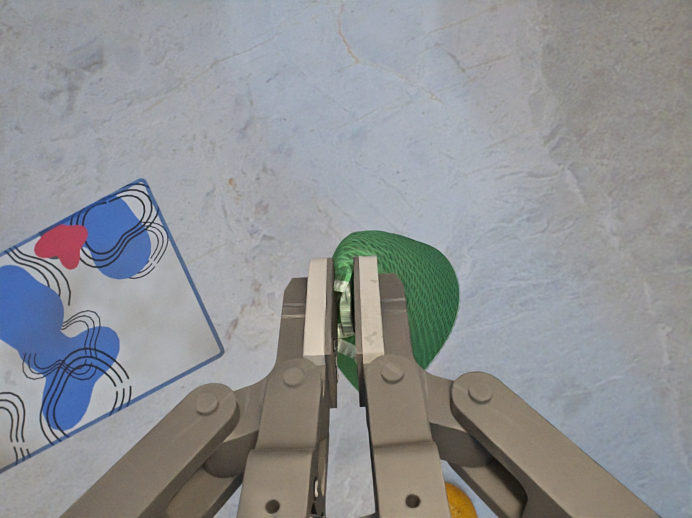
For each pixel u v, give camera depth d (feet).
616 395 1.658
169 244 1.872
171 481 0.335
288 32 1.941
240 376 1.785
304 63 1.918
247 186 1.875
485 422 0.355
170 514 0.382
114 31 2.014
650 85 1.781
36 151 1.977
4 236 1.943
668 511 1.600
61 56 2.022
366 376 0.387
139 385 1.813
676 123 1.755
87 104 1.983
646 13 1.816
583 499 0.314
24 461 1.820
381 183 1.828
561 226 1.746
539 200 1.765
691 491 1.601
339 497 1.700
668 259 1.699
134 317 1.848
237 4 1.977
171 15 1.999
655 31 1.804
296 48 1.929
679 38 1.793
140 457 0.347
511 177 1.785
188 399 0.379
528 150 1.792
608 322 1.691
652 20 1.811
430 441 0.343
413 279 0.889
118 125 1.958
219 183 1.887
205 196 1.886
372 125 1.860
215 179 1.891
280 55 1.932
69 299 1.881
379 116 1.862
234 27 1.966
